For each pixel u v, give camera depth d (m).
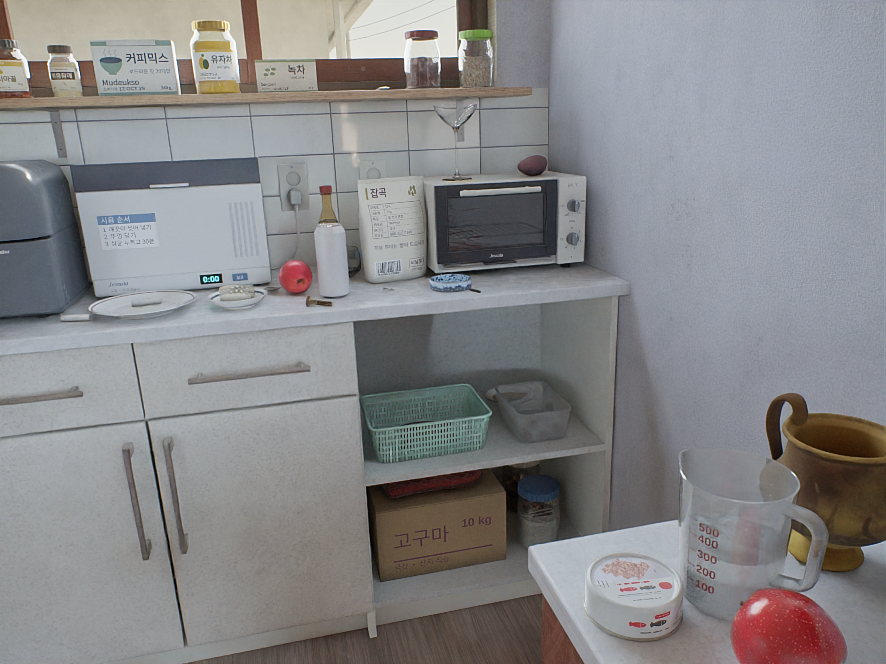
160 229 1.544
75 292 1.505
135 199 1.515
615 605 0.572
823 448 0.694
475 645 1.675
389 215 1.590
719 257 1.232
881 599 0.612
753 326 1.161
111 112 1.647
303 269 1.521
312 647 1.686
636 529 0.728
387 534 1.725
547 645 0.715
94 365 1.348
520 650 1.654
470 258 1.631
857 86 0.909
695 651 0.560
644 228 1.473
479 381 2.075
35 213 1.337
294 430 1.486
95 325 1.352
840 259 0.966
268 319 1.380
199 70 1.565
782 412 1.114
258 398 1.447
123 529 1.456
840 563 0.649
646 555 0.633
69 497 1.409
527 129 1.903
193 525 1.492
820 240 0.998
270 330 1.412
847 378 0.976
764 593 0.519
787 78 1.029
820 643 0.480
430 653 1.654
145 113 1.665
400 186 1.613
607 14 1.533
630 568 0.621
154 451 1.428
